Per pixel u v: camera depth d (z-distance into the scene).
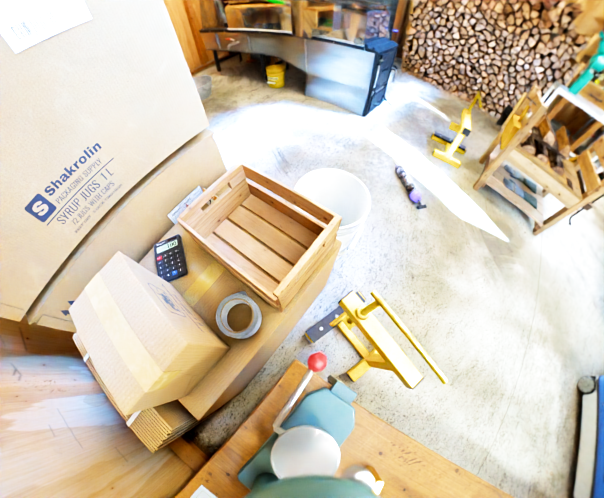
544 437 0.615
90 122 0.323
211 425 0.800
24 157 0.246
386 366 0.656
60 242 0.390
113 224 0.505
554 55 0.940
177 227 0.685
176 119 0.490
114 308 0.335
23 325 0.556
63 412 0.458
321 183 0.941
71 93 0.260
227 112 1.729
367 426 0.306
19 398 0.347
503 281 1.002
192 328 0.405
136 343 0.310
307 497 0.101
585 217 1.180
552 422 0.637
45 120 0.247
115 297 0.344
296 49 1.440
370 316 0.640
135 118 0.401
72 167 0.341
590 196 0.678
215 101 1.847
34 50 0.171
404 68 2.077
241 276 0.482
